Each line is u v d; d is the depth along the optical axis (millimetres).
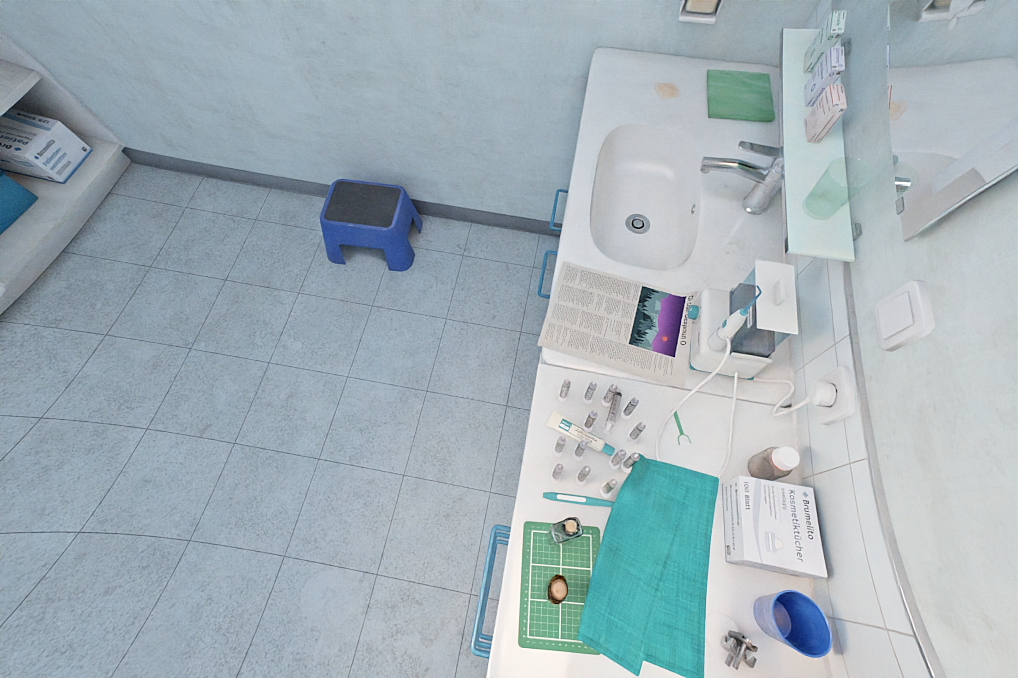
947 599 667
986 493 632
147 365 1938
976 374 657
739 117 1320
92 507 1733
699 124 1321
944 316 709
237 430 1835
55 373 1924
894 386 765
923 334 729
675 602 852
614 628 834
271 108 1897
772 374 1028
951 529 663
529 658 817
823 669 827
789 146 1000
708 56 1425
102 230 2191
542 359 1046
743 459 955
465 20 1461
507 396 1900
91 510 1729
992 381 640
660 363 1034
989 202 696
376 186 2039
